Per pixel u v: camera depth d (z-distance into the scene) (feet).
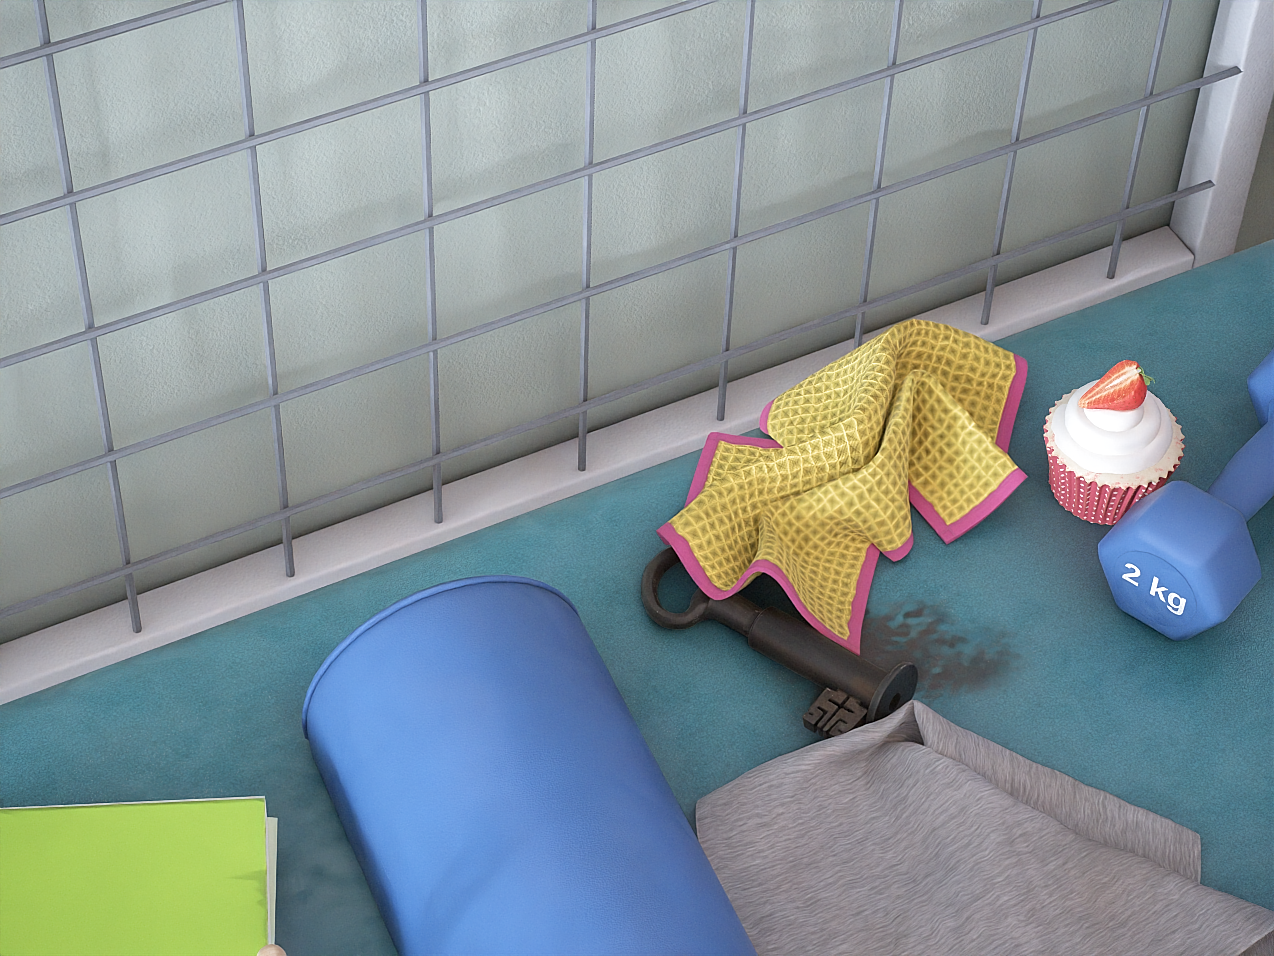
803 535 4.809
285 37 5.201
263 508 6.063
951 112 6.200
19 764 4.560
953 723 4.644
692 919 4.116
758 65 5.821
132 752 4.577
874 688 4.567
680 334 6.299
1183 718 4.663
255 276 5.408
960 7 5.980
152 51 5.083
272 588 6.063
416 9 5.298
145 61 5.091
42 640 5.961
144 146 5.226
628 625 4.755
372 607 4.784
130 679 4.686
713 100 5.832
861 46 5.923
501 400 6.175
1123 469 4.808
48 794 4.520
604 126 5.739
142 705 4.641
